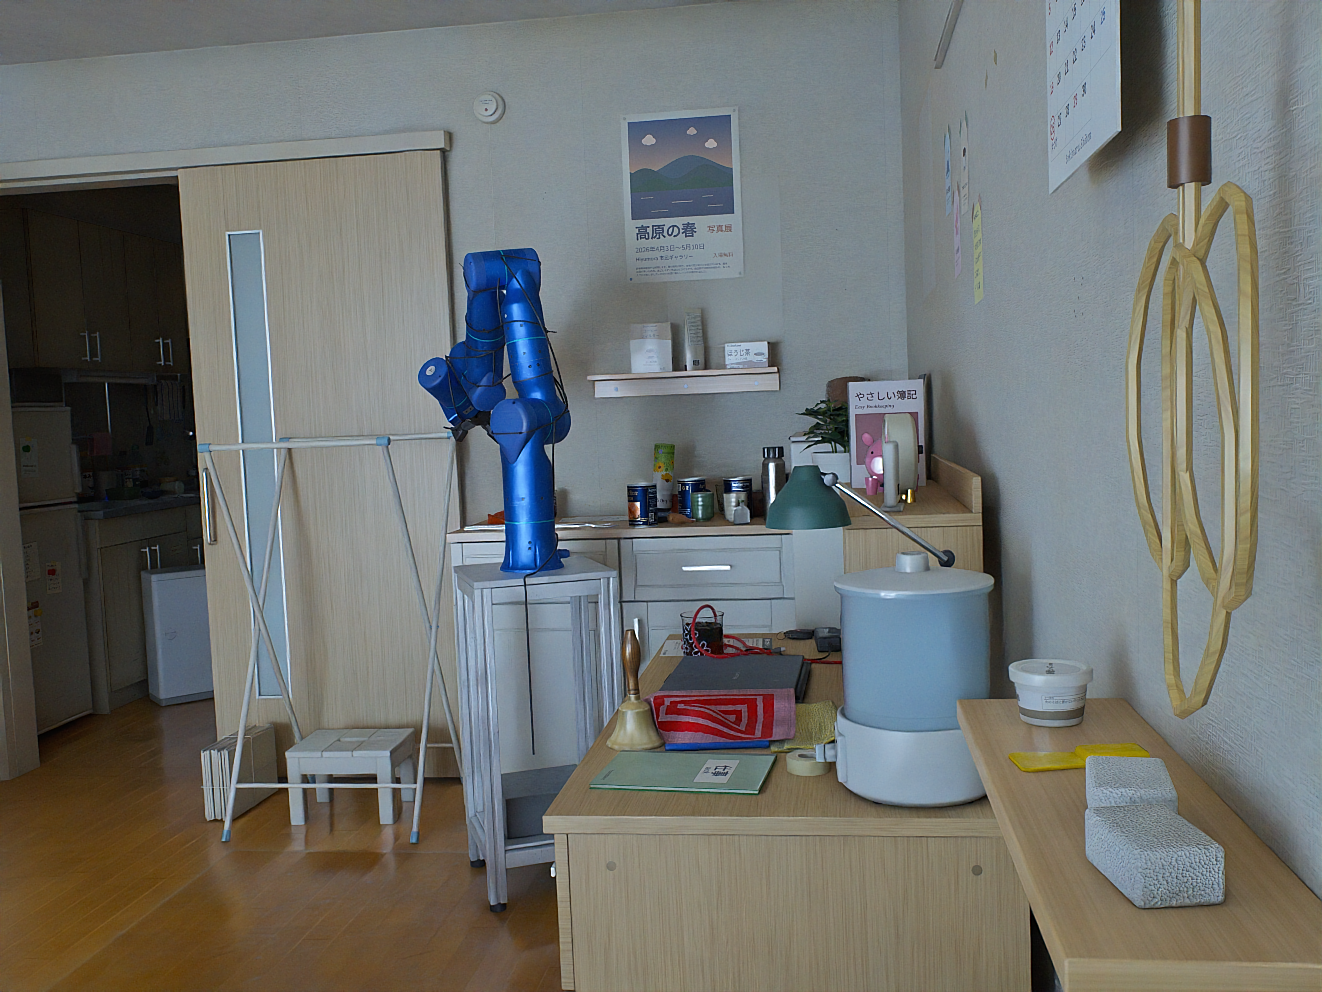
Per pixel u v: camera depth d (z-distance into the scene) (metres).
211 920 2.918
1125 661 0.991
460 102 3.823
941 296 2.516
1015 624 1.604
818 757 1.449
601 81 3.758
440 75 3.825
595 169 3.782
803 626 2.529
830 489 1.613
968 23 1.913
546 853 2.924
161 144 3.968
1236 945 0.550
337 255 3.867
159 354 5.896
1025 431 1.471
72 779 4.149
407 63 3.837
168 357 5.975
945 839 1.344
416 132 3.789
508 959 2.644
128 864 3.316
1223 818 0.712
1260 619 0.671
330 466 3.925
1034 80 1.333
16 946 2.815
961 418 2.198
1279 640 0.643
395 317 3.857
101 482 5.837
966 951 1.350
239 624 4.011
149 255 5.836
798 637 2.367
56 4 3.471
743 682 1.928
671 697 1.838
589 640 3.242
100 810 3.797
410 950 2.709
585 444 3.855
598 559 3.396
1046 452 1.330
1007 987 1.347
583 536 3.403
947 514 1.686
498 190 3.829
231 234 3.913
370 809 3.698
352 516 3.929
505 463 2.989
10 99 4.027
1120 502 0.992
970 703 1.001
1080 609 1.169
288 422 3.933
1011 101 1.501
